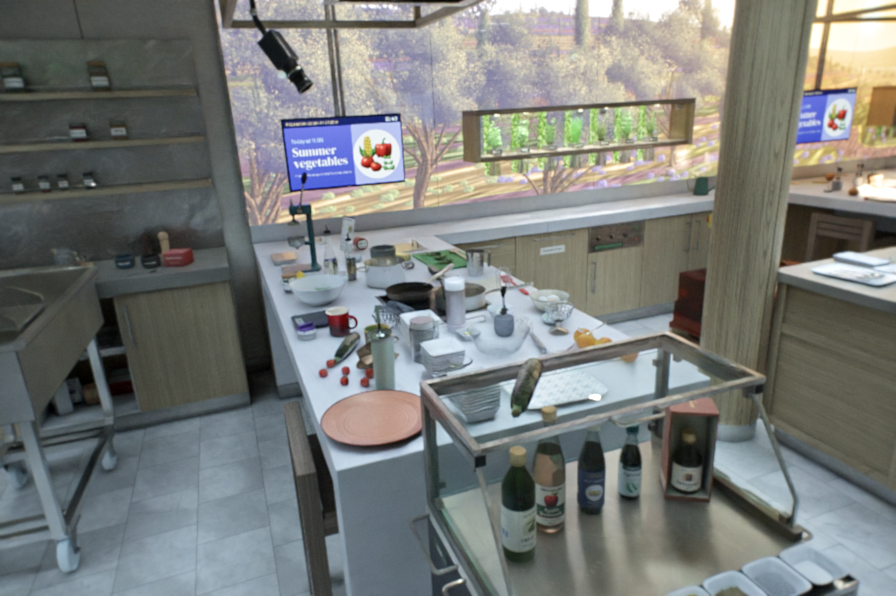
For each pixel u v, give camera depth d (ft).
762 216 8.860
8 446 9.720
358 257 10.994
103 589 7.629
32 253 11.560
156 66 11.424
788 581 3.599
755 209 8.848
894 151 19.164
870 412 8.388
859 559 7.507
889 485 8.261
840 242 15.993
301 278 8.833
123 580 7.756
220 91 11.956
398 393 5.619
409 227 13.835
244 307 13.314
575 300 14.746
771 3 8.030
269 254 11.834
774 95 8.335
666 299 15.788
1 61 10.597
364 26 10.979
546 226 13.807
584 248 14.410
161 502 9.278
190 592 7.495
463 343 6.902
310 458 5.591
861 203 14.125
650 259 15.223
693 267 15.810
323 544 5.625
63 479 10.028
